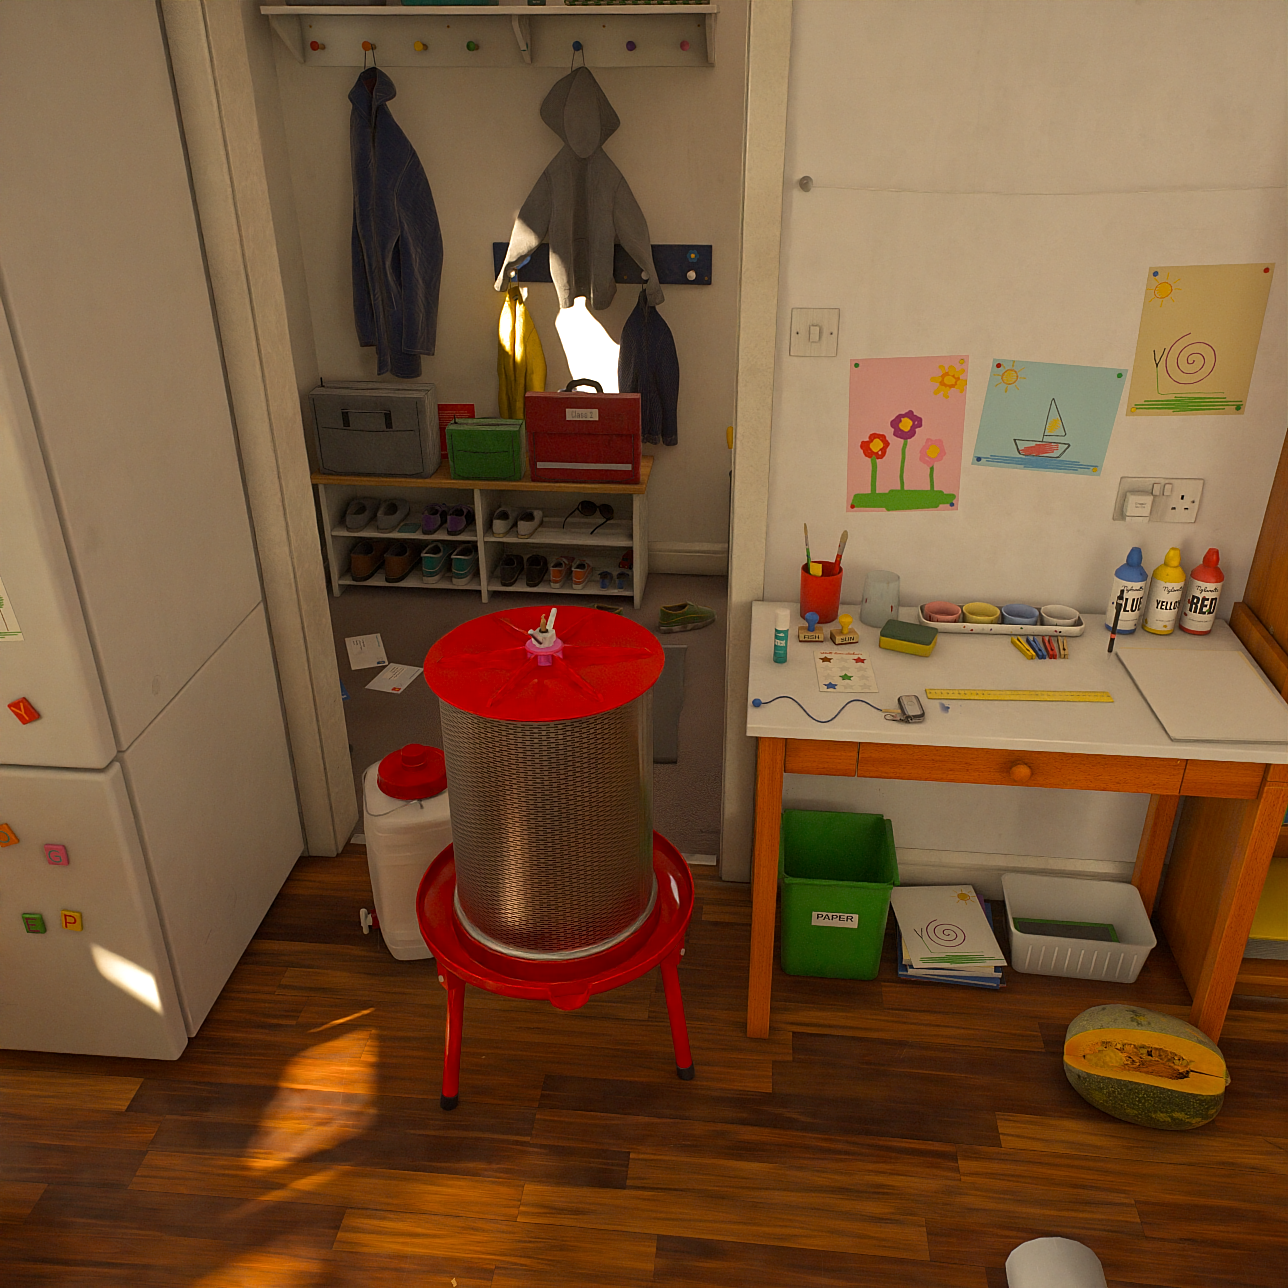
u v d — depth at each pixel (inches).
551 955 77.96
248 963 98.24
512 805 72.87
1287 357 81.81
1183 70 74.64
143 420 77.98
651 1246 75.49
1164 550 89.02
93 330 71.91
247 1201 78.65
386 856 92.65
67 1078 87.92
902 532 90.50
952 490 88.52
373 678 140.59
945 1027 91.52
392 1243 75.85
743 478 89.13
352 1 130.80
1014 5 73.95
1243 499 86.63
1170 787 77.02
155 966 82.98
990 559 90.77
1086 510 88.21
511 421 150.58
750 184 79.58
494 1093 86.16
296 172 147.85
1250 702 78.48
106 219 72.90
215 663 89.72
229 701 92.39
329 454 151.13
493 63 139.15
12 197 64.00
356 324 148.28
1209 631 87.63
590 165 141.66
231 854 94.03
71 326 69.66
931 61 75.78
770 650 86.06
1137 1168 80.51
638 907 80.54
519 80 140.33
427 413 148.09
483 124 142.97
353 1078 87.51
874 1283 73.29
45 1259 75.33
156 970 83.15
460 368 157.12
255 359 88.90
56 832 77.95
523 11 128.68
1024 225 79.63
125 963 82.84
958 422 86.12
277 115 143.43
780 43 75.59
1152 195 78.03
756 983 88.04
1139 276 80.37
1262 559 86.72
